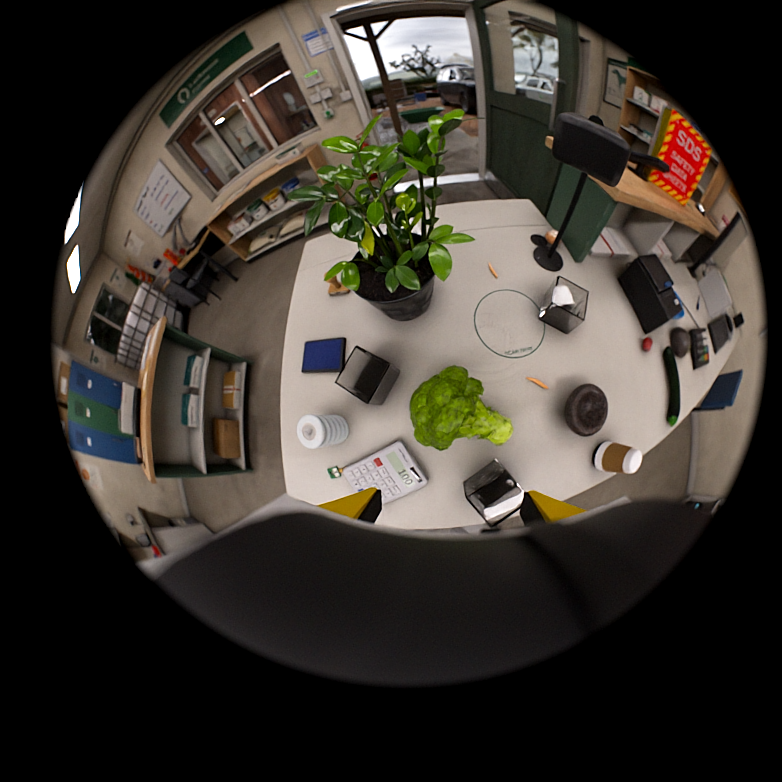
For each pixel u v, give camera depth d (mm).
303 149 1149
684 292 271
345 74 597
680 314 245
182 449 659
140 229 831
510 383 356
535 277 425
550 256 420
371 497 69
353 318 476
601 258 404
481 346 394
